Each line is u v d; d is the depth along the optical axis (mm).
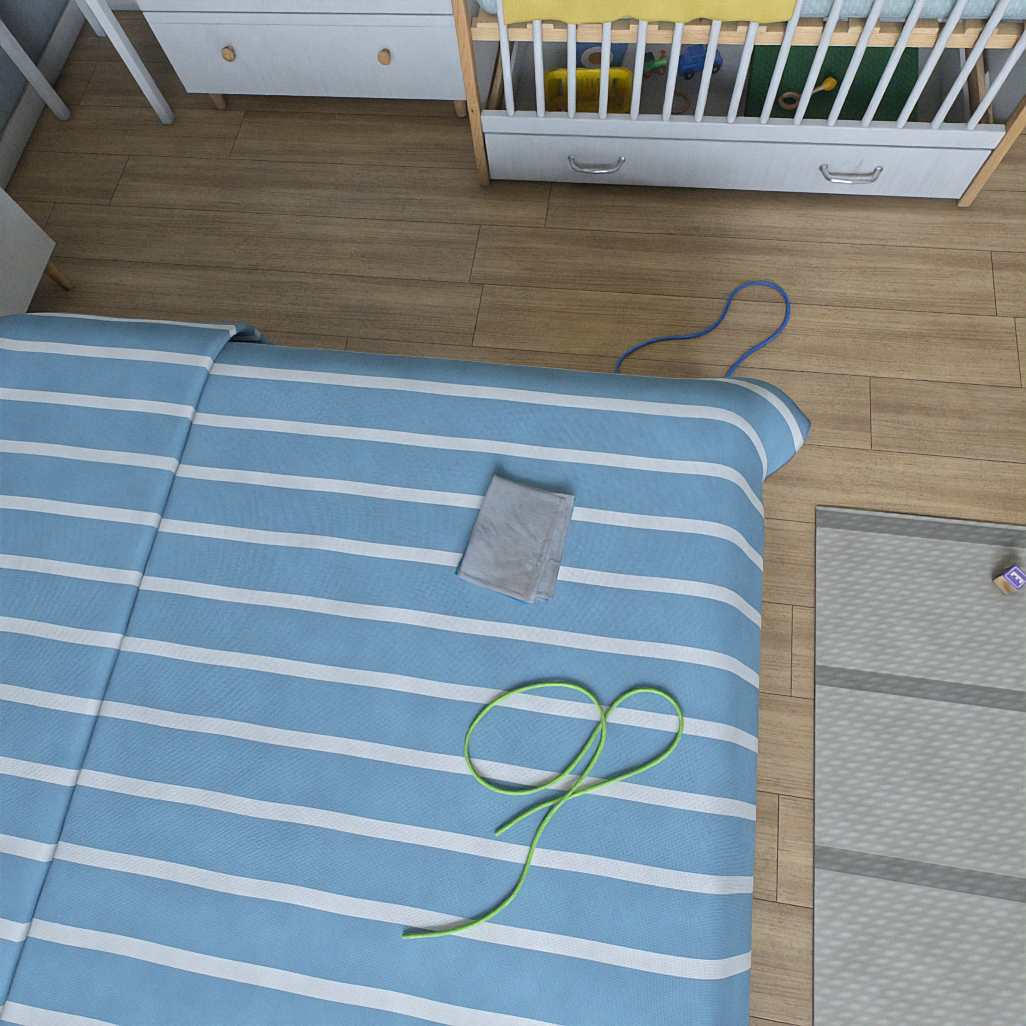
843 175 1721
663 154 1739
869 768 1343
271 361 1123
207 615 983
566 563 966
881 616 1435
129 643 979
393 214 1910
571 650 926
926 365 1618
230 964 829
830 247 1748
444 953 818
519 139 1759
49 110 2172
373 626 955
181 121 2103
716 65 1897
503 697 906
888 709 1375
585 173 1829
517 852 849
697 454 1004
